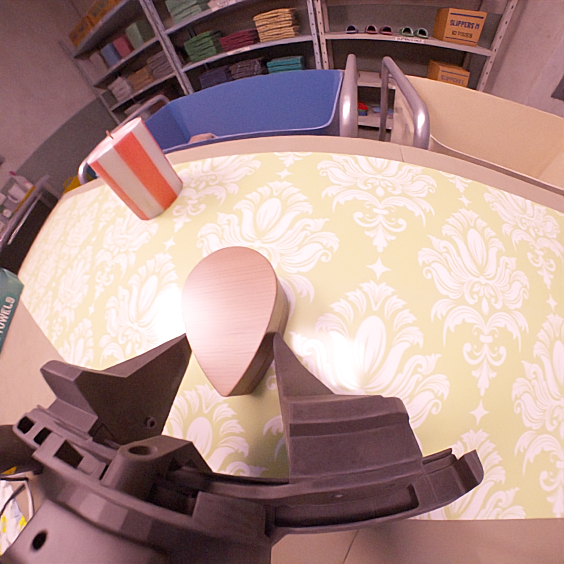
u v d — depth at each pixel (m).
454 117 0.451
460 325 0.115
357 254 0.152
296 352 0.133
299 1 0.792
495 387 0.090
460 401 0.095
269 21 0.843
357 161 0.194
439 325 0.120
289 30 0.895
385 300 0.135
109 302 0.184
